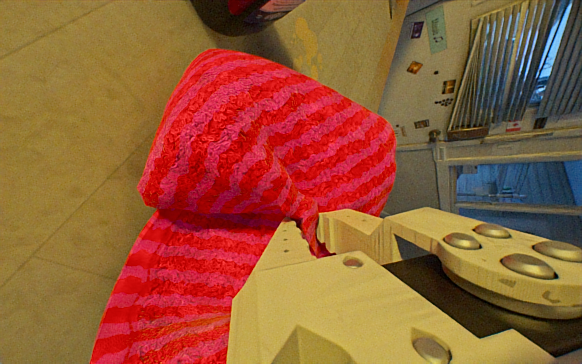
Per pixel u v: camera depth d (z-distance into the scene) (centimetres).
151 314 7.7
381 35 37.1
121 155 8.5
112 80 8.3
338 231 9.5
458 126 124.3
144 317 7.5
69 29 7.3
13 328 6.4
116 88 8.4
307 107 9.6
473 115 113.3
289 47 16.9
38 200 6.8
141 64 9.0
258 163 7.8
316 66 20.1
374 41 34.0
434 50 98.9
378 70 35.8
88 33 7.7
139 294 7.9
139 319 7.3
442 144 137.2
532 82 92.5
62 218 7.2
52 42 7.0
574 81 86.7
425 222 5.5
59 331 7.2
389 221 6.0
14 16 6.4
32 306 6.7
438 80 108.8
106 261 8.1
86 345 7.7
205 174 7.7
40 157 6.8
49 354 7.0
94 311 7.9
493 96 102.3
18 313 6.5
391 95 125.2
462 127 122.5
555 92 92.0
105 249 8.1
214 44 11.7
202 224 10.3
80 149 7.6
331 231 9.8
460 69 101.2
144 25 9.1
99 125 8.0
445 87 110.0
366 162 10.5
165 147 7.1
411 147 149.0
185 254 9.4
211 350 6.4
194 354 6.3
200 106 7.2
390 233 6.0
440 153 143.8
